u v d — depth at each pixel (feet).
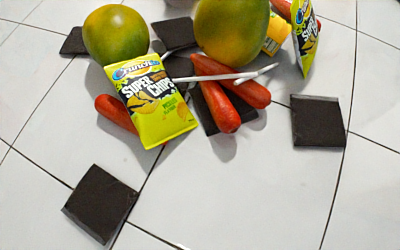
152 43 1.609
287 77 1.417
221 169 1.207
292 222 1.066
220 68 1.208
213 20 1.064
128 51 1.257
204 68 1.237
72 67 1.580
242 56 1.139
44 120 1.412
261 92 1.191
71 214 1.118
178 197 1.163
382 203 1.048
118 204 1.119
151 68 1.279
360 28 1.579
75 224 1.130
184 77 1.410
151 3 1.809
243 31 1.045
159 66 1.318
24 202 1.191
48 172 1.261
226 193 1.154
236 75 1.144
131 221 1.125
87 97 1.458
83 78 1.527
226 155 1.237
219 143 1.268
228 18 1.025
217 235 1.072
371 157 1.160
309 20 1.162
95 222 1.087
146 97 1.176
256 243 1.041
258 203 1.120
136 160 1.259
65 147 1.320
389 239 0.964
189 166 1.226
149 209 1.146
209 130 1.282
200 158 1.240
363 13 1.655
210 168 1.214
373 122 1.246
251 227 1.075
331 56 1.470
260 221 1.083
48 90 1.513
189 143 1.280
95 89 1.479
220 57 1.178
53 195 1.202
